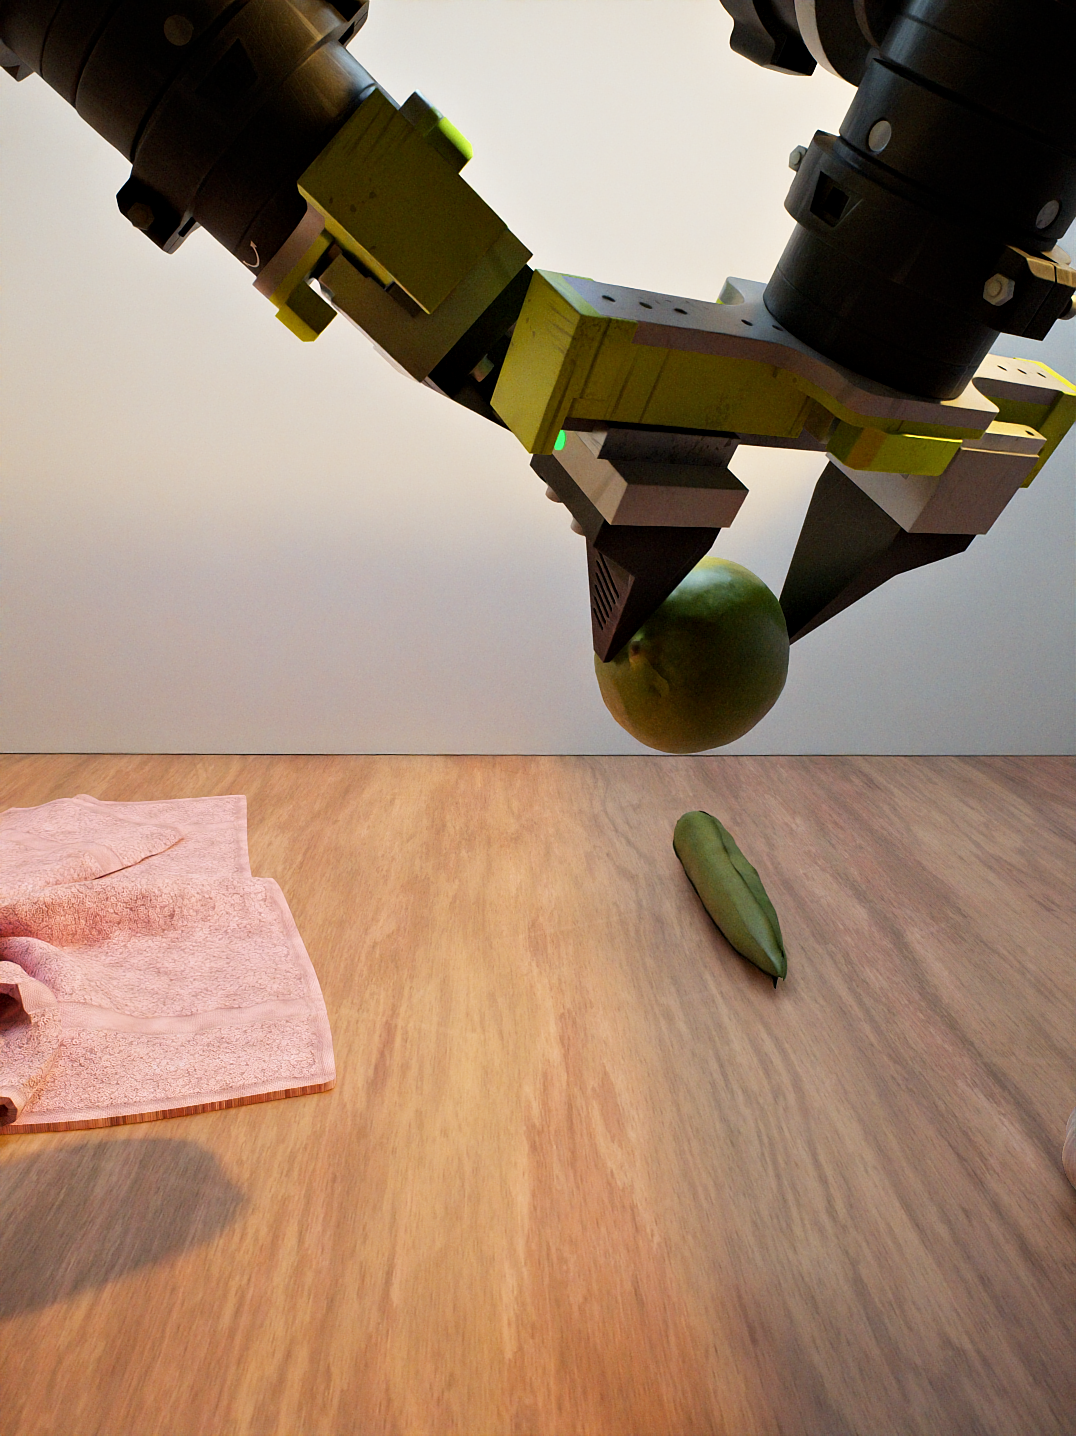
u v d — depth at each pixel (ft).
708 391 0.780
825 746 2.959
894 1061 1.491
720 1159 1.281
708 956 1.794
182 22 0.731
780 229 2.597
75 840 2.132
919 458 0.828
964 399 0.836
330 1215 1.176
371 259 0.634
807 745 2.955
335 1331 1.019
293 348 2.617
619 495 0.770
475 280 0.793
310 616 2.795
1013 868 2.188
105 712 2.837
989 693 2.941
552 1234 1.154
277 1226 1.157
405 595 2.792
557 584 2.804
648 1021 1.589
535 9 2.443
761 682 0.994
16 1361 0.972
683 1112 1.372
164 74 0.742
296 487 2.706
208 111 0.742
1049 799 2.625
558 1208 1.194
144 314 2.579
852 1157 1.286
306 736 2.881
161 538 2.723
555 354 0.703
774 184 2.569
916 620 2.876
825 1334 1.024
